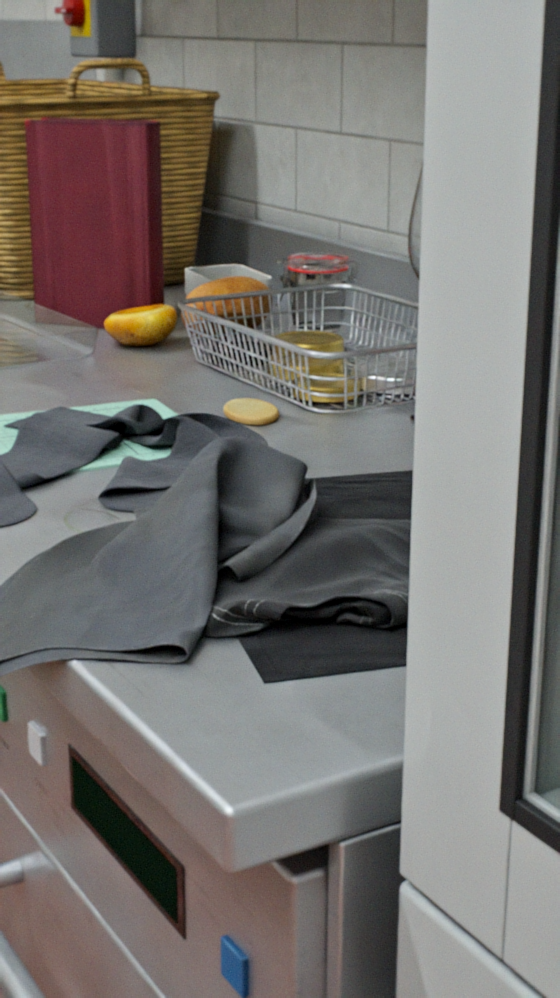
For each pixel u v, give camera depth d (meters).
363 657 0.788
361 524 0.950
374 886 0.696
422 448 0.593
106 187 1.551
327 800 0.666
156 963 0.859
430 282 0.570
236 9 1.829
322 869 0.695
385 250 1.628
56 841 0.989
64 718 0.933
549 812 0.564
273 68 1.774
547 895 0.568
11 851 1.094
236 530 0.924
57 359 1.455
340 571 0.885
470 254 0.545
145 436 1.162
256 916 0.726
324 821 0.669
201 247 1.974
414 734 0.633
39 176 1.577
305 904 0.694
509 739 0.571
